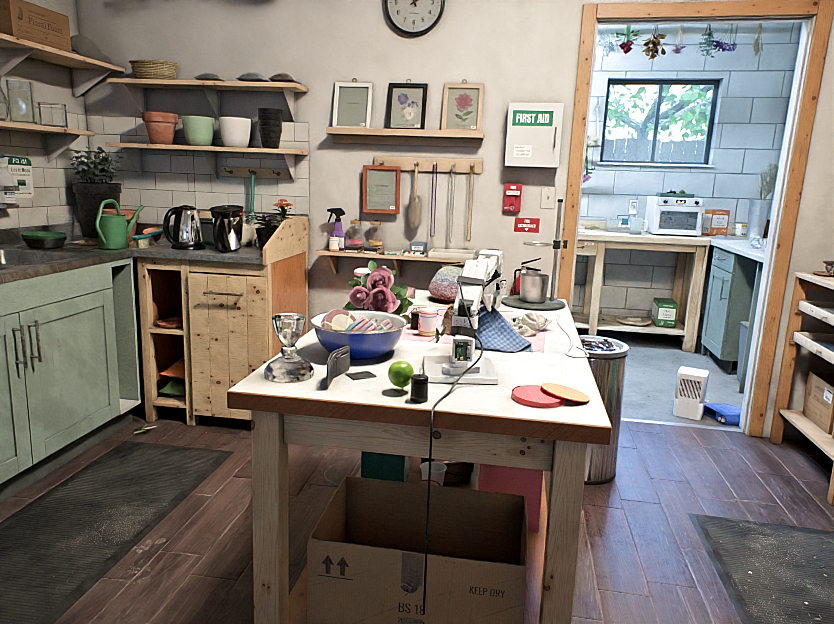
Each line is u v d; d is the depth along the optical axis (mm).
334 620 1496
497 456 1275
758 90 5166
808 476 2994
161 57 3557
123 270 3137
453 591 1430
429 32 3301
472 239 3479
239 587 2051
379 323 1664
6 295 2390
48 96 3409
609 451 2807
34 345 2543
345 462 2941
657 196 5265
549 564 1275
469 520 1735
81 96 3654
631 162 5527
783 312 3297
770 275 3275
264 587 1396
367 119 3382
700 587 2143
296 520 2445
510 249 3456
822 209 3173
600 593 2087
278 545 1370
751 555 2333
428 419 1218
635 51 5250
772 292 3272
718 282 4689
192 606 1959
